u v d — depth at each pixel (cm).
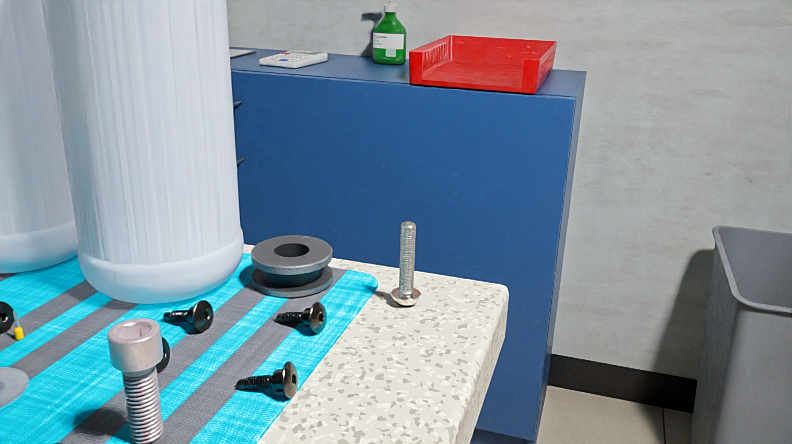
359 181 146.1
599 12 154.1
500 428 156.5
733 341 122.4
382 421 27.5
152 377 24.8
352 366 31.1
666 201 163.6
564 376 187.3
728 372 125.0
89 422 26.7
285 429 26.8
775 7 143.5
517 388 151.6
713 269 148.9
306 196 151.3
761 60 147.6
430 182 141.3
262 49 180.3
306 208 152.4
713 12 147.2
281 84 144.0
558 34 158.3
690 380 176.7
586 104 161.7
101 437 25.9
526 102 129.8
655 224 166.3
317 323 33.0
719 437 130.3
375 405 28.4
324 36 175.6
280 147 149.2
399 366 31.2
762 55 147.2
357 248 151.9
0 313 32.8
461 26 164.3
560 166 132.0
